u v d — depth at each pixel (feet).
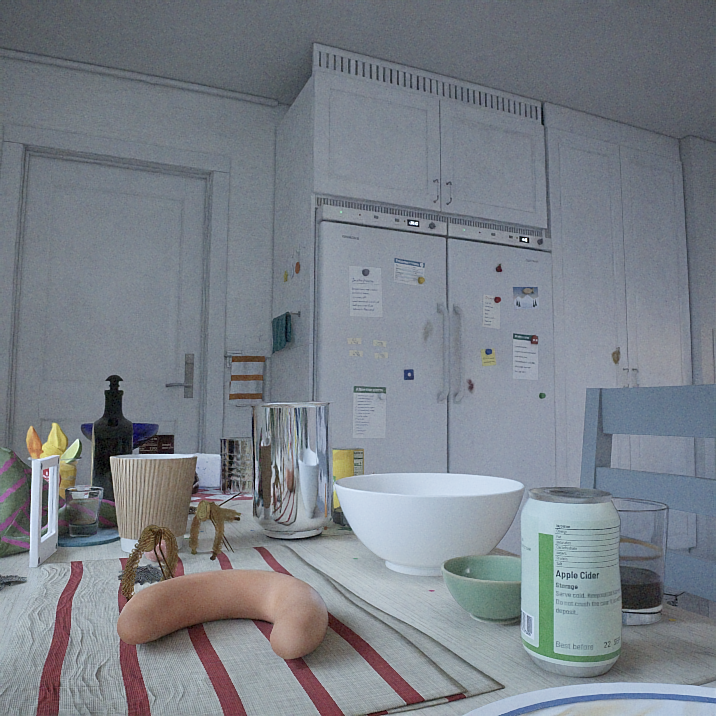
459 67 9.203
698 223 11.168
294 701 1.118
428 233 8.846
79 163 9.235
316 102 8.459
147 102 9.465
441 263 8.865
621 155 10.760
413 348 8.580
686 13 7.735
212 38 8.481
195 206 9.901
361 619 1.575
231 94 9.924
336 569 2.126
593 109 10.421
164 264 9.653
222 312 9.670
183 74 9.423
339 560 2.255
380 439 8.278
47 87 8.890
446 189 9.210
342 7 7.807
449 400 8.772
